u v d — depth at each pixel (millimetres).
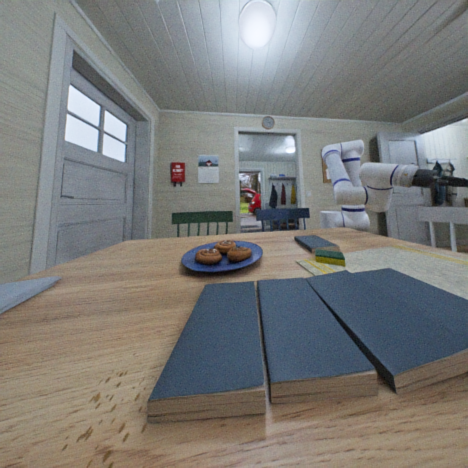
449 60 1456
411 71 1570
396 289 260
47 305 280
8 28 677
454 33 1215
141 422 125
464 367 150
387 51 1348
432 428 117
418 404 131
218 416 127
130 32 1141
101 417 129
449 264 390
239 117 2233
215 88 1723
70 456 109
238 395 129
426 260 419
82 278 381
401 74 1604
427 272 352
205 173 2071
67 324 233
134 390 147
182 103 1963
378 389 142
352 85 1739
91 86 1224
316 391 136
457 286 294
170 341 199
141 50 1276
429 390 141
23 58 724
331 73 1565
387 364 148
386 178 629
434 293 246
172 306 267
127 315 248
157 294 304
